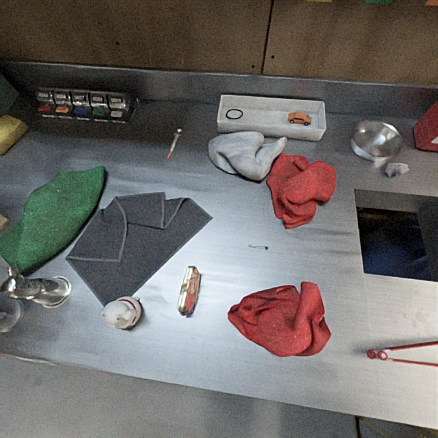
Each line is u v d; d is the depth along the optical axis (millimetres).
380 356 412
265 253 524
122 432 1074
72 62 666
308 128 612
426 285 486
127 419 1093
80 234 555
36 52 655
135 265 518
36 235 515
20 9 559
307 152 636
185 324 469
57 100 687
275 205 566
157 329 467
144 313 480
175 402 1115
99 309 485
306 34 527
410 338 448
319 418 1075
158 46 595
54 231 524
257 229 548
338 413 1080
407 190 579
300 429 1061
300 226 548
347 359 437
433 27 485
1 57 684
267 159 575
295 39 539
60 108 686
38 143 676
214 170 620
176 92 698
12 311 477
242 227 551
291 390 420
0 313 461
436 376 422
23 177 628
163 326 469
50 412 1112
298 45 550
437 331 451
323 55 562
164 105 725
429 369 427
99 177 592
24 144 676
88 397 1132
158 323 471
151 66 647
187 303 428
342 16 488
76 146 667
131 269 515
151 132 681
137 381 1153
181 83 668
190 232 547
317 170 543
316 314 454
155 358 446
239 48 573
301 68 597
